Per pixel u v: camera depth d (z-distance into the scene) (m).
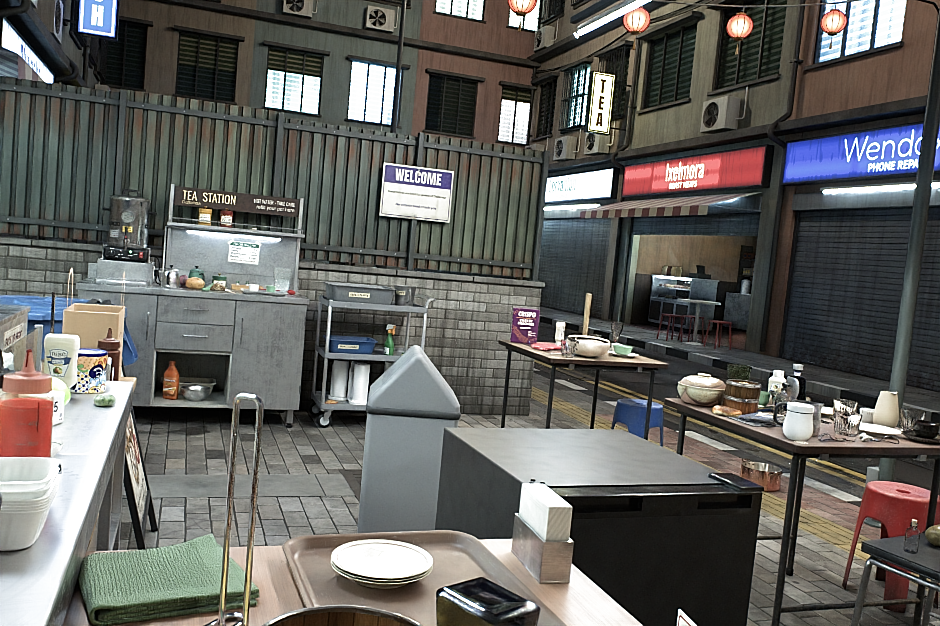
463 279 6.371
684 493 1.608
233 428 0.967
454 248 6.458
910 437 2.873
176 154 5.729
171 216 5.581
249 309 5.265
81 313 2.353
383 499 3.278
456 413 3.277
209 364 5.778
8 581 0.905
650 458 1.874
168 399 5.316
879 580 3.593
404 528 3.296
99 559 1.127
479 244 6.523
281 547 1.291
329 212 6.136
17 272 5.386
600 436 2.068
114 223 5.222
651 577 1.598
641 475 1.710
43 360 2.306
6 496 0.966
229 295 5.202
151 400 5.151
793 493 2.693
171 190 5.564
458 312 6.406
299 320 5.375
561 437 2.013
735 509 1.654
